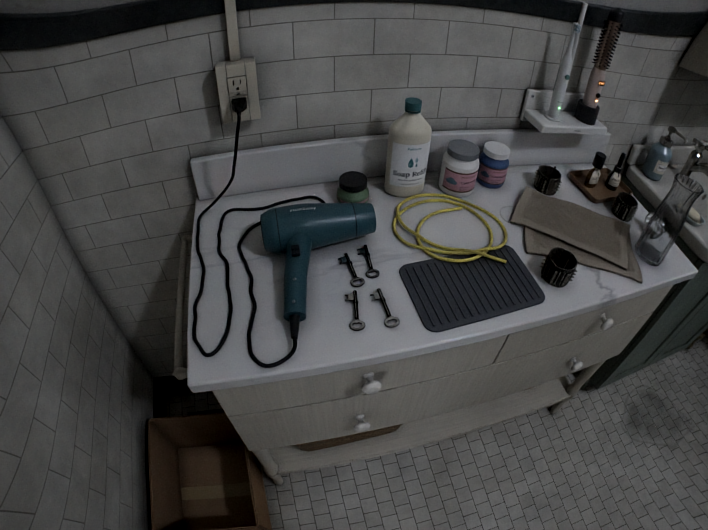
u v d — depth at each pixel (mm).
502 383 904
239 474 1242
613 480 1195
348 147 853
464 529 1127
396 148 794
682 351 1575
